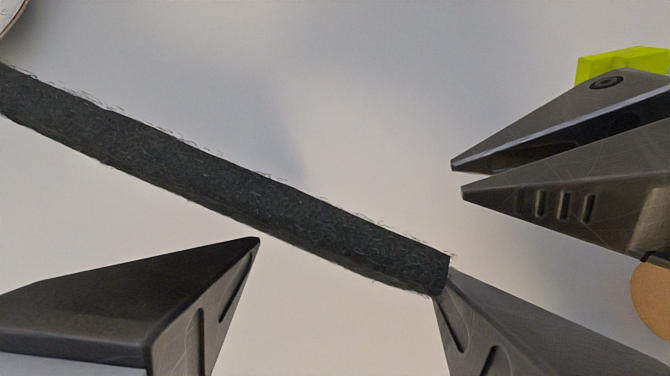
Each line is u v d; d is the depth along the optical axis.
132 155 0.071
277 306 0.202
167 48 0.262
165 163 0.071
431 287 0.069
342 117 0.248
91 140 0.071
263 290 0.205
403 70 0.265
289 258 0.212
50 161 0.226
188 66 0.257
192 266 0.064
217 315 0.064
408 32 0.278
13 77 0.074
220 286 0.063
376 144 0.242
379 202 0.227
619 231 0.066
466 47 0.276
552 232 0.226
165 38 0.265
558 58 0.276
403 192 0.230
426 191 0.231
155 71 0.254
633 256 0.067
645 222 0.063
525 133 0.091
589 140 0.086
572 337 0.055
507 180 0.077
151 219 0.216
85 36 0.262
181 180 0.071
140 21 0.269
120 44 0.261
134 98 0.245
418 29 0.280
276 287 0.205
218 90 0.251
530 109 0.258
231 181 0.071
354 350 0.196
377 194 0.229
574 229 0.071
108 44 0.260
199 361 0.059
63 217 0.214
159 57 0.258
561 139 0.087
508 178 0.077
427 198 0.230
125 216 0.216
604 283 0.216
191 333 0.053
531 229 0.226
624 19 0.295
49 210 0.215
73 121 0.070
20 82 0.073
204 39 0.266
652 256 0.065
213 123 0.241
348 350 0.196
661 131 0.065
